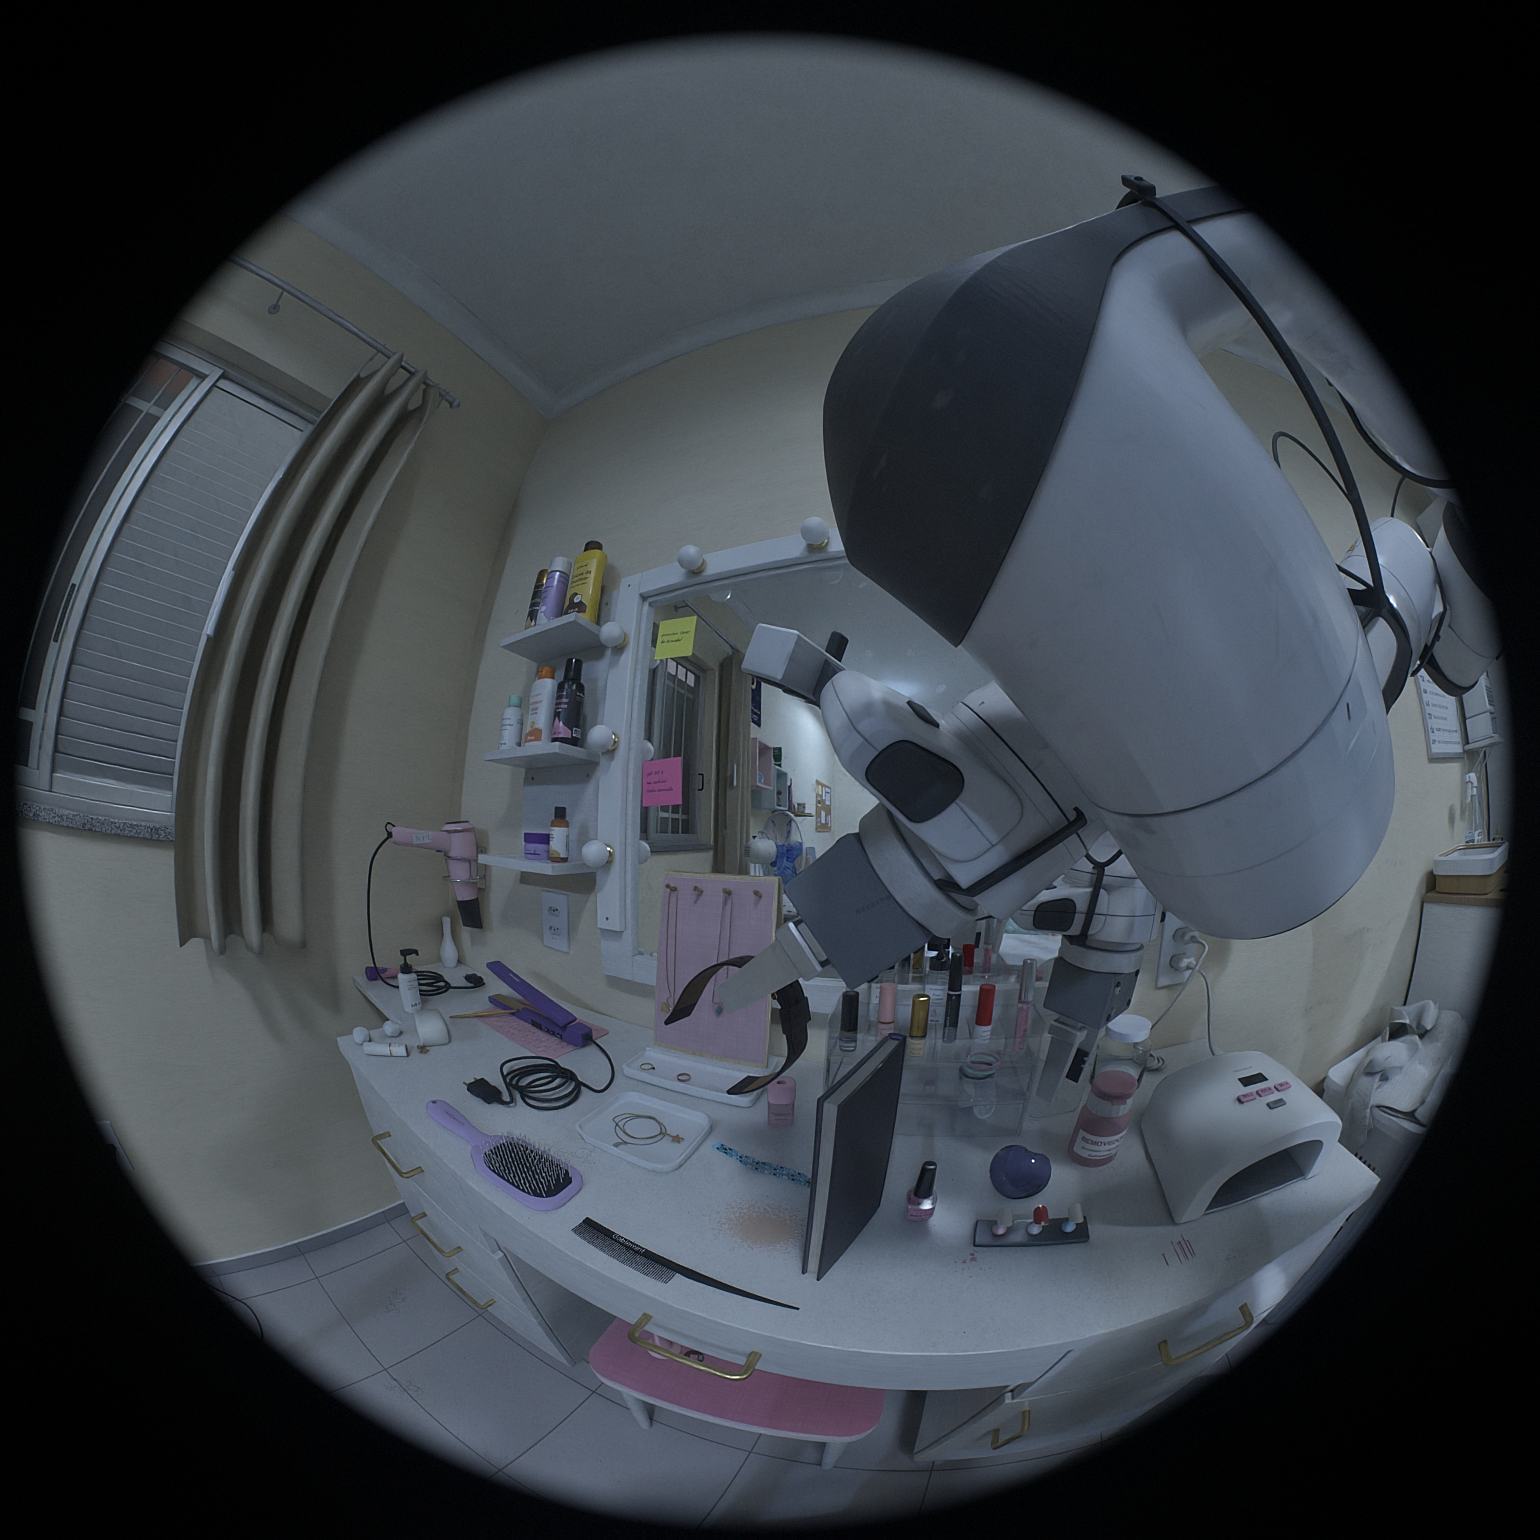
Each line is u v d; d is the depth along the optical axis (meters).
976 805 0.133
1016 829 0.133
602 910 0.671
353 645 0.657
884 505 0.062
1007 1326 0.086
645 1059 0.540
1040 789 0.128
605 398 1.019
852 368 0.052
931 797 0.135
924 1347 0.089
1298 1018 0.255
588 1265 0.169
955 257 0.494
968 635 0.079
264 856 0.440
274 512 0.352
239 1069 0.249
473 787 0.917
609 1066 0.521
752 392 0.792
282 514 0.336
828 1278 0.175
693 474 0.802
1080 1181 0.213
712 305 0.775
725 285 0.698
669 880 0.644
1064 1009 0.245
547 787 0.801
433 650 0.884
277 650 0.393
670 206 0.381
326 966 0.551
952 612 0.074
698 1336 0.140
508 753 0.699
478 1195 0.215
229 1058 0.236
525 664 0.896
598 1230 0.210
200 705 0.288
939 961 0.466
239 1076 0.241
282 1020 0.402
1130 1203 0.153
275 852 0.424
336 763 0.637
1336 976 0.220
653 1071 0.508
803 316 0.785
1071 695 0.063
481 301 0.544
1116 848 0.230
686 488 0.801
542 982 0.774
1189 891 0.062
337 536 0.532
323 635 0.495
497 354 0.775
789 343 0.788
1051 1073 0.238
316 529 0.418
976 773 0.130
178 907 0.202
